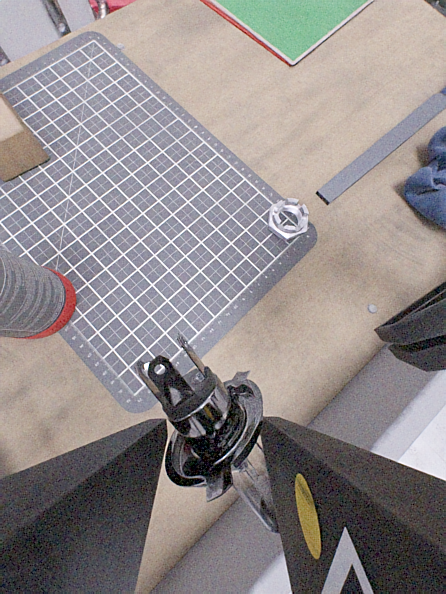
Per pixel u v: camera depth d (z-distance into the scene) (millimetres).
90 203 264
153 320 239
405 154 303
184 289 248
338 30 345
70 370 228
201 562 178
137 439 54
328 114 311
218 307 245
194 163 282
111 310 239
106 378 225
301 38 332
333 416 209
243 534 171
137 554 54
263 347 241
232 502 210
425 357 61
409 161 301
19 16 421
